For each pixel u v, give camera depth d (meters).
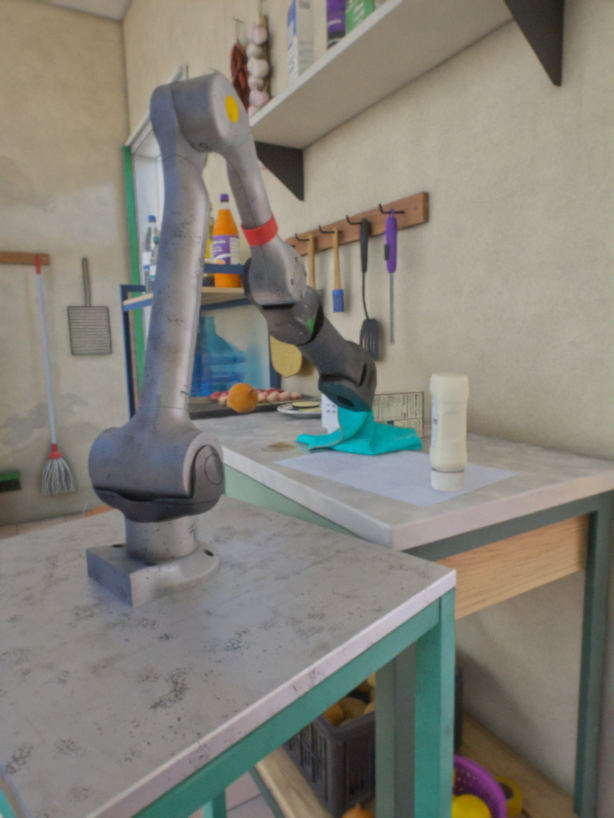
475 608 0.696
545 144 0.855
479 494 0.649
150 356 0.485
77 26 2.935
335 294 1.354
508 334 0.950
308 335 0.748
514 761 1.000
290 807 0.914
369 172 1.247
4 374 2.941
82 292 3.094
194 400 1.439
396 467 0.785
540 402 0.906
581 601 0.874
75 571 0.507
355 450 0.870
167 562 0.467
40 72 2.871
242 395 1.127
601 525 0.781
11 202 2.869
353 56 0.991
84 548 0.562
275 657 0.365
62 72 2.923
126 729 0.302
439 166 1.056
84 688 0.338
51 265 2.999
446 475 0.660
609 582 0.829
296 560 0.519
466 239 1.014
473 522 0.611
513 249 0.925
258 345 1.862
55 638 0.395
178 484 0.446
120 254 3.176
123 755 0.283
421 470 0.765
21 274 2.930
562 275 0.851
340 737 0.862
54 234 2.989
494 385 0.988
